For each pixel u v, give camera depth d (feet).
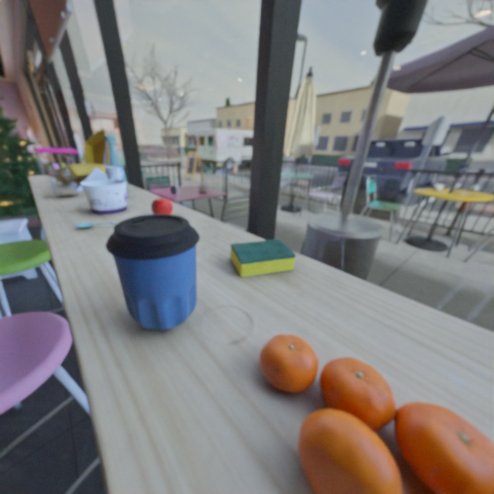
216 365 0.744
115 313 0.959
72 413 3.773
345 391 0.566
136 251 0.654
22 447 3.405
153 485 0.487
